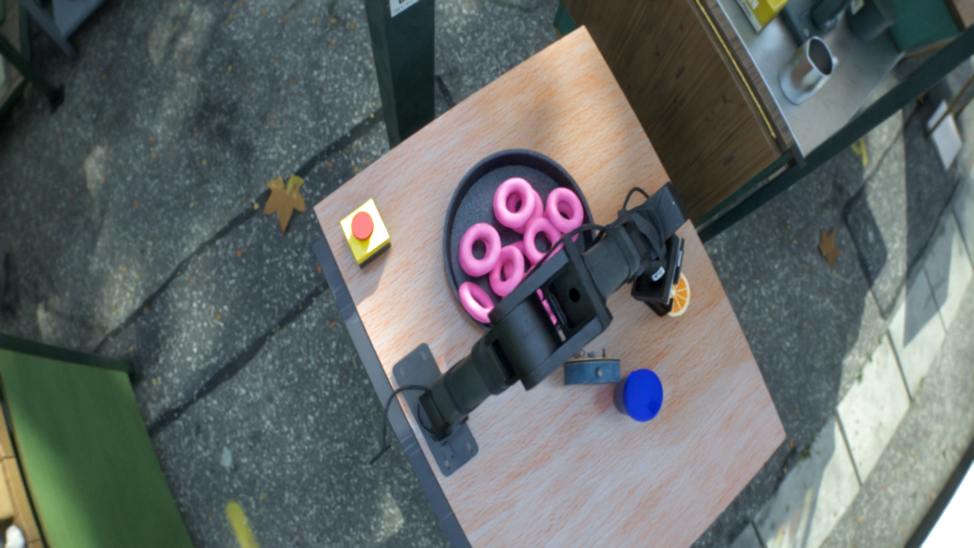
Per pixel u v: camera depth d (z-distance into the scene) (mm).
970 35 479
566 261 577
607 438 954
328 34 1853
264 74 1803
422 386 862
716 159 1137
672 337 999
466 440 918
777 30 981
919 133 2145
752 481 1744
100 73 1732
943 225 2072
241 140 1753
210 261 1672
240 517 1545
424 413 855
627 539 926
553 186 1020
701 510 948
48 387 997
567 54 1075
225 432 1586
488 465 925
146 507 1250
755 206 1150
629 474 947
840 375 1854
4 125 1638
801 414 1807
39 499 796
